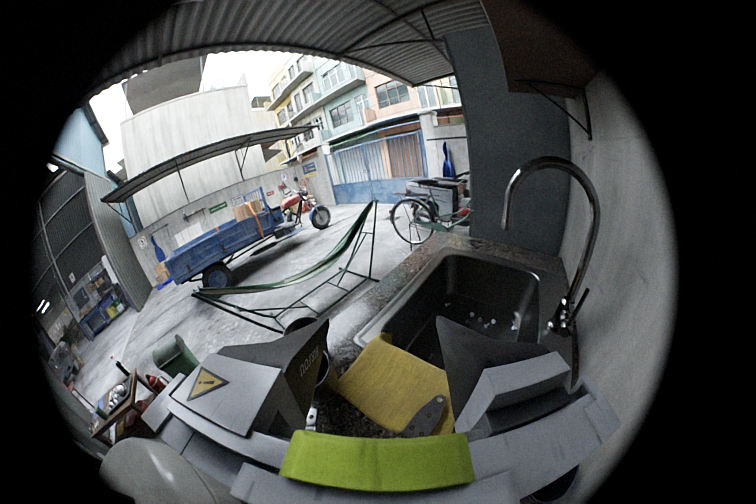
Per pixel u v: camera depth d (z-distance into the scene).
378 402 0.290
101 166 1.660
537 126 0.351
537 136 0.374
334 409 0.292
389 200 5.048
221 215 5.746
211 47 0.586
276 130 4.452
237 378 0.053
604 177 0.135
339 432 0.253
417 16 0.730
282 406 0.055
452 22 0.713
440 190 2.508
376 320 0.464
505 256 0.571
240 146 4.775
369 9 0.670
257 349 0.073
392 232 3.280
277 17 0.576
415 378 0.311
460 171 3.344
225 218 5.887
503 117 0.429
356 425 0.260
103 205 1.866
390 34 1.130
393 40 1.258
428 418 0.236
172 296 3.118
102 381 0.959
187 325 2.054
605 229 0.163
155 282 4.370
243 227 2.548
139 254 3.756
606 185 0.134
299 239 4.040
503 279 0.549
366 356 0.381
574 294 0.222
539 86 0.183
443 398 0.255
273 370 0.058
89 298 2.199
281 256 3.399
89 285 2.191
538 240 0.572
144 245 3.849
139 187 3.031
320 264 1.851
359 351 0.398
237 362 0.061
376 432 0.244
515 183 0.243
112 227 2.328
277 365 0.064
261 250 3.178
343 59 1.651
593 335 0.166
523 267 0.490
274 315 1.846
